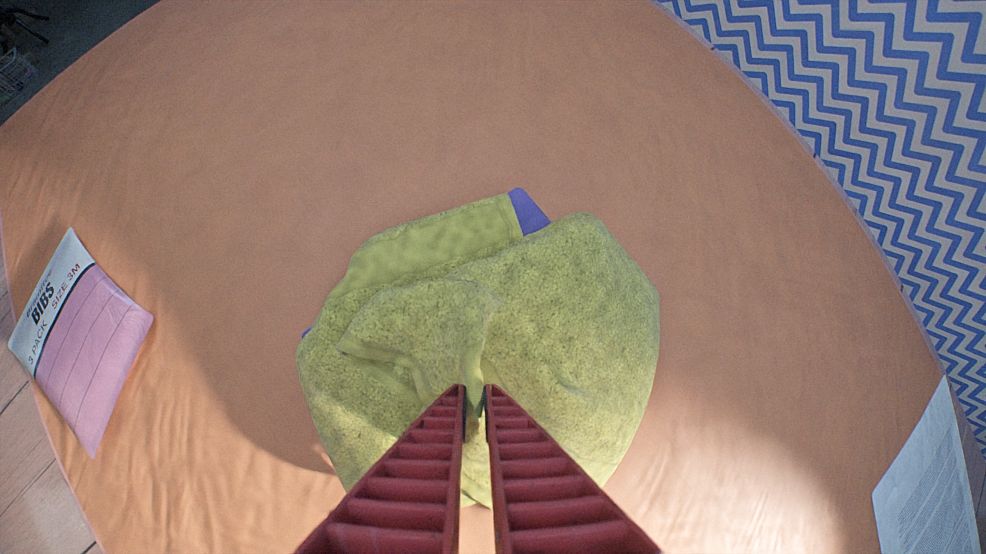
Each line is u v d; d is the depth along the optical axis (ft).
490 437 0.385
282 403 0.791
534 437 0.391
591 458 0.669
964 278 0.886
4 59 3.302
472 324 0.552
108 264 0.799
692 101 1.237
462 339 0.548
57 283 0.682
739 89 1.327
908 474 0.915
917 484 0.906
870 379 1.015
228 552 0.649
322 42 1.112
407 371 0.651
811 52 1.034
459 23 1.200
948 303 0.996
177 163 0.921
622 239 1.016
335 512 0.227
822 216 1.193
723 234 1.074
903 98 0.813
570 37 1.245
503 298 0.696
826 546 0.807
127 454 0.666
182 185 0.904
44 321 0.639
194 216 0.884
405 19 1.181
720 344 0.967
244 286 0.854
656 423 0.884
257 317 0.838
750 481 0.859
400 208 0.963
